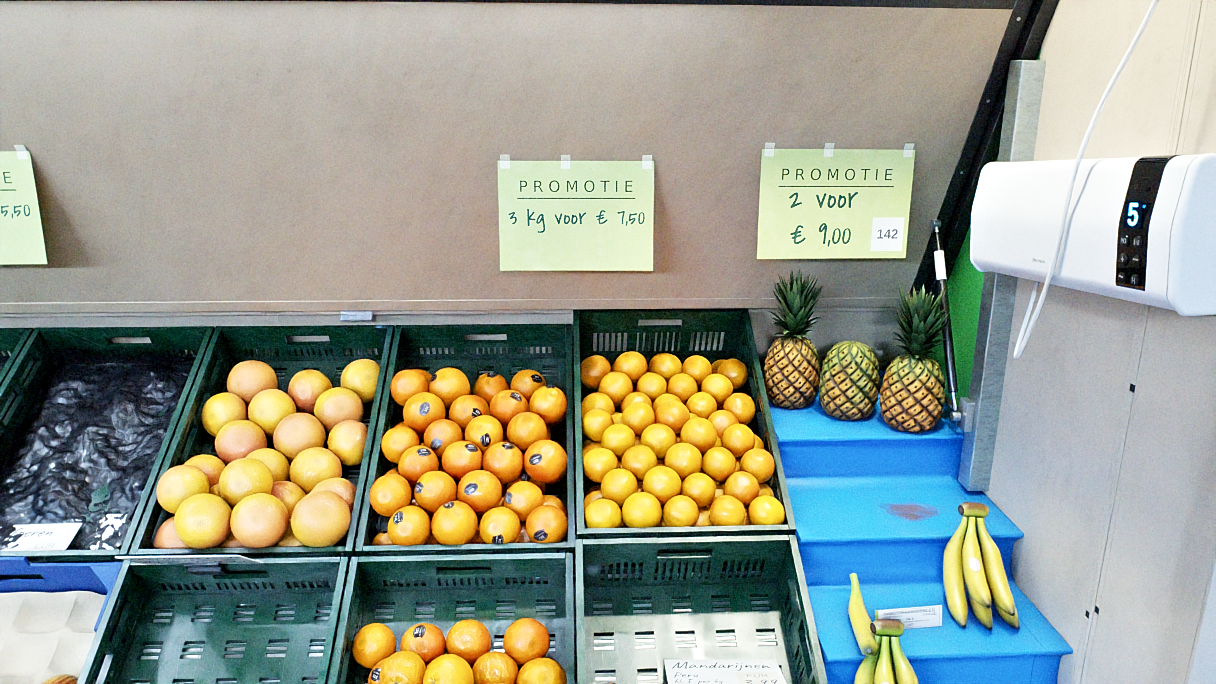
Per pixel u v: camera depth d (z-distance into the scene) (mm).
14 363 1952
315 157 1709
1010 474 1701
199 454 1917
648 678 1611
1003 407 1727
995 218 1509
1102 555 1407
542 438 1836
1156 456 1276
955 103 1680
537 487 1741
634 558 1661
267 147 1688
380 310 2069
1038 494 1600
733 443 1781
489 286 1967
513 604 1694
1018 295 1666
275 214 1802
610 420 1833
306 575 1656
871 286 2013
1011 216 1455
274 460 1817
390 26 1526
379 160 1720
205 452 1925
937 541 1660
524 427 1819
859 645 1460
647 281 1975
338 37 1536
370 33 1534
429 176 1751
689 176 1777
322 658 1498
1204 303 1071
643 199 1760
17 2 1466
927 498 1782
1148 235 1110
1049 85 1550
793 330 1916
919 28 1567
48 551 1625
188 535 1615
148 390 2020
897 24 1560
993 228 1517
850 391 1839
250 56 1554
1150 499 1289
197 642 1626
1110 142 1378
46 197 1748
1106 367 1394
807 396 1921
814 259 1948
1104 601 1402
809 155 1739
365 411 2021
